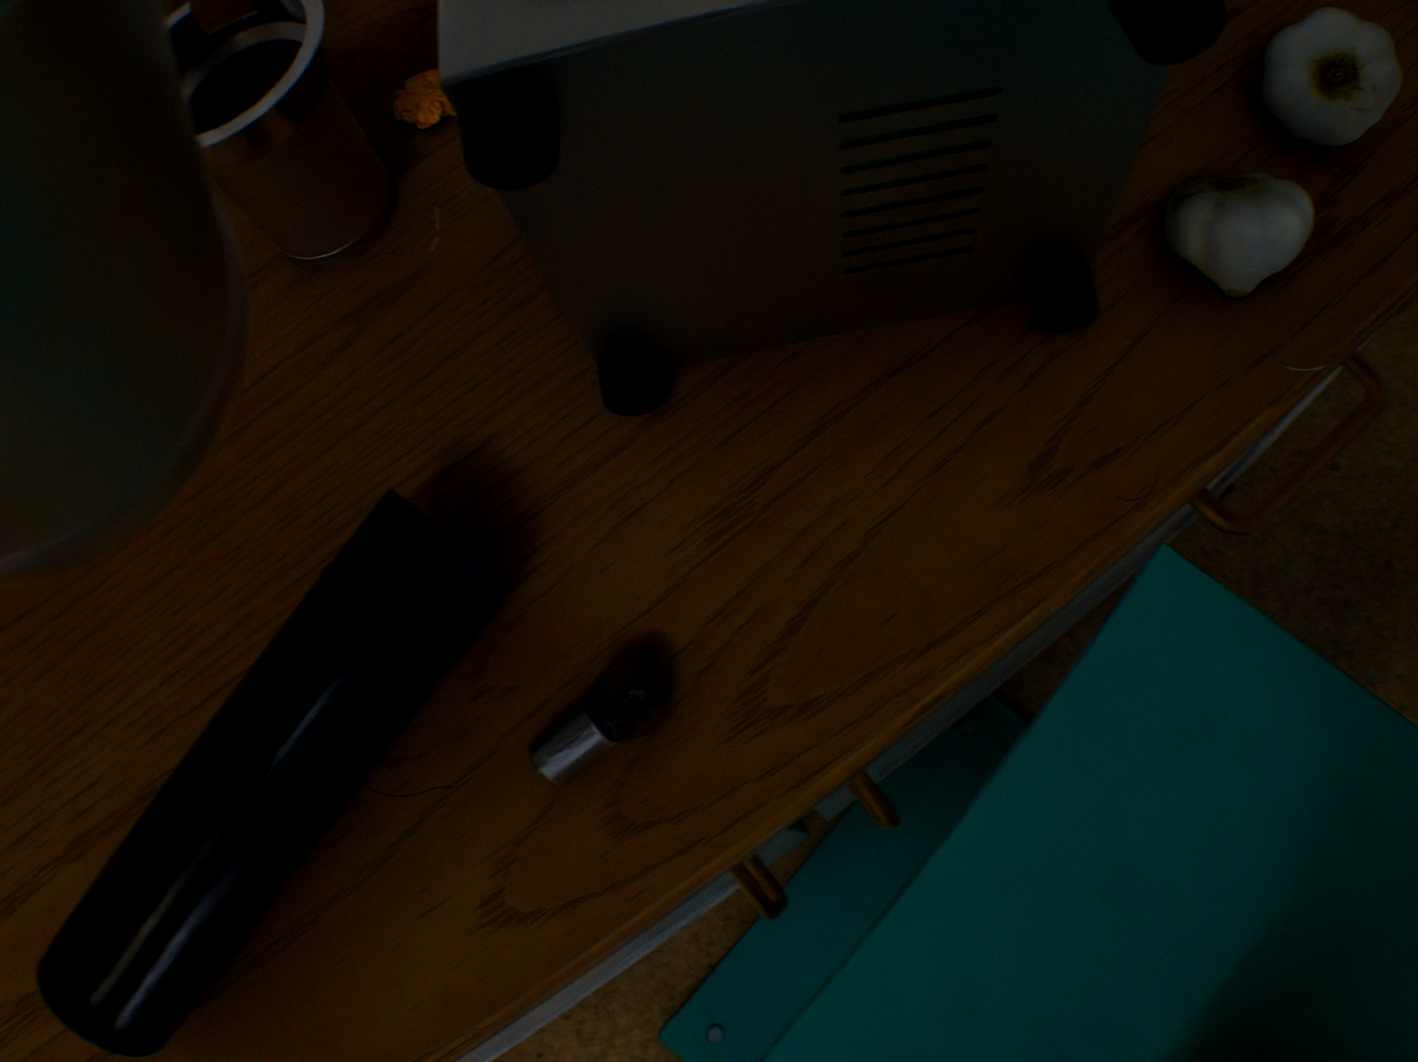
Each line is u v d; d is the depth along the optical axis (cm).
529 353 34.1
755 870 63.4
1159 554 40.3
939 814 108.6
